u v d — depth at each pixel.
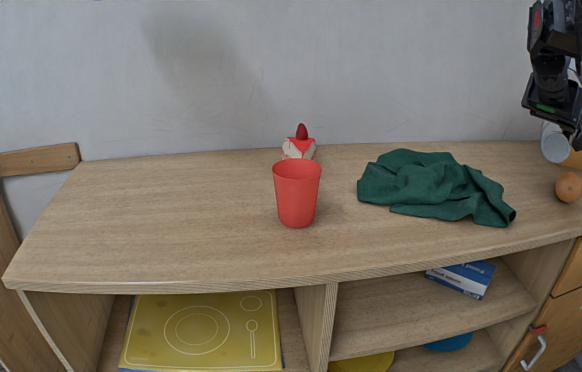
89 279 0.448
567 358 0.898
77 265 0.471
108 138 0.793
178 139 0.822
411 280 0.782
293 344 0.785
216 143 0.841
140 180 0.706
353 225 0.575
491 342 0.839
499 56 0.816
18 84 0.680
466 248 0.515
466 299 0.716
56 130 0.758
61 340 0.549
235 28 0.721
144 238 0.539
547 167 0.778
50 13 0.620
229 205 0.626
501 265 0.805
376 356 0.841
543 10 0.331
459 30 0.774
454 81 0.839
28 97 0.702
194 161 0.782
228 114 0.812
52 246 0.505
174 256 0.504
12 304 0.768
